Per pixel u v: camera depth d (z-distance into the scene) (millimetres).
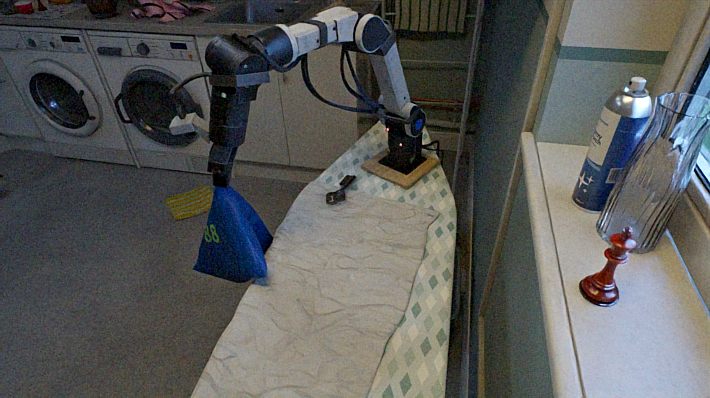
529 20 1093
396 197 996
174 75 2271
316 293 776
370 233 899
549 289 547
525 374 692
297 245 874
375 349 684
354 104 2144
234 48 599
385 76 887
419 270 818
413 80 2629
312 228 913
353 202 981
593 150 617
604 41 701
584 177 644
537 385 615
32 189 2575
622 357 471
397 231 903
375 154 1142
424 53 2515
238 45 606
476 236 1804
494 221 1293
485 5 2293
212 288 1956
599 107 767
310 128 2284
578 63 729
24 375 1635
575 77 744
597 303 524
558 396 443
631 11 667
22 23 2238
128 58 2256
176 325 1802
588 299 529
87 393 1576
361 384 640
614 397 436
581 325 504
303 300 764
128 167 2747
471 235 2031
